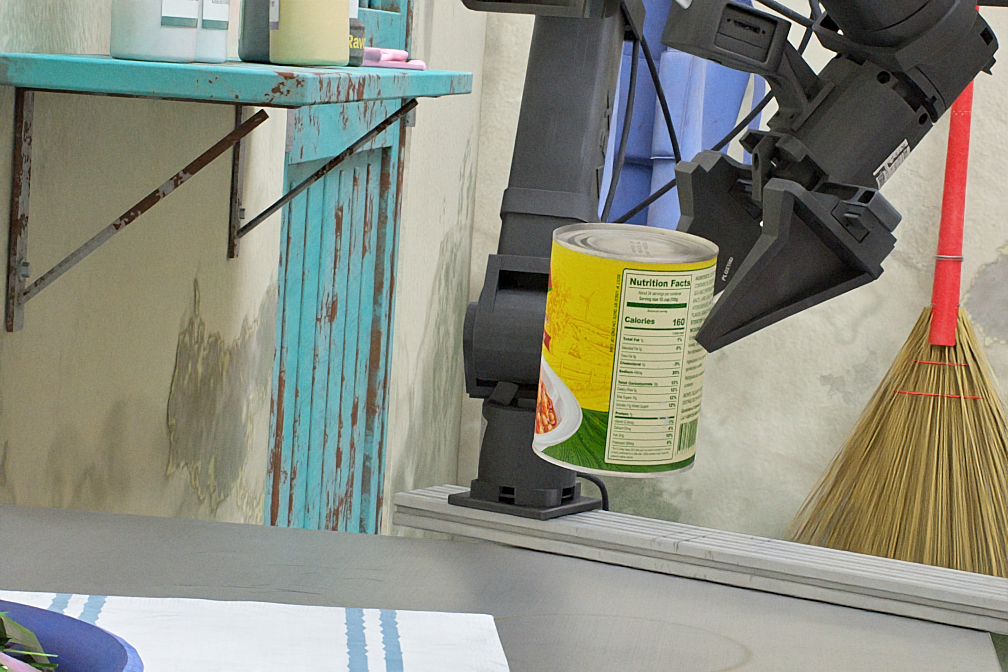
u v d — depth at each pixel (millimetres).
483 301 1657
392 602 1490
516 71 4353
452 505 1702
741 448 4382
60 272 1771
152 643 1338
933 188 4311
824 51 4305
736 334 1237
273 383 2800
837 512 4378
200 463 2411
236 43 2430
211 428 2446
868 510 4304
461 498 1692
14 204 1760
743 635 1465
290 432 3002
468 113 4205
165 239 2211
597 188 1708
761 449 4379
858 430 4292
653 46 4324
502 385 1680
